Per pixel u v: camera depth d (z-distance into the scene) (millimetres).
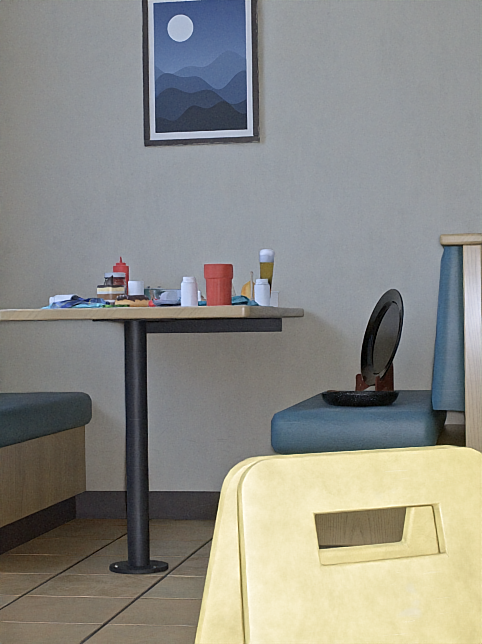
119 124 5030
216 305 3858
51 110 5075
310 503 954
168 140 4974
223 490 962
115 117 5032
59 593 3654
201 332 4936
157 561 4044
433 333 4831
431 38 4831
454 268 3682
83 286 5054
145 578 3845
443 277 3694
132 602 3529
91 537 4598
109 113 5036
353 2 4879
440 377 3691
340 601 943
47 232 5078
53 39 5074
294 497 950
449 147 4821
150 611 3407
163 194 5001
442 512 994
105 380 5040
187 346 4986
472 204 4807
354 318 4880
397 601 960
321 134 4900
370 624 947
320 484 961
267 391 4935
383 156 4861
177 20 4978
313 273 4905
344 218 4885
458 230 4815
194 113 4967
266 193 4935
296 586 933
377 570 961
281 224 4925
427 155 4834
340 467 971
